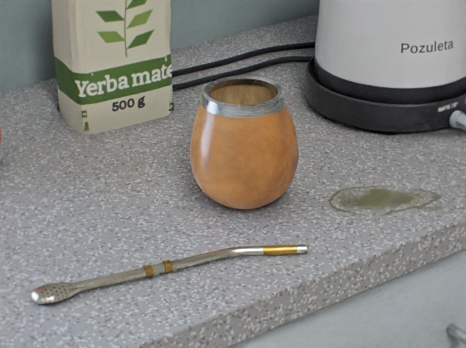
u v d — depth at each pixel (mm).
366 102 1029
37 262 846
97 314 784
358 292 859
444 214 909
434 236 888
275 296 808
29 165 991
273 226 894
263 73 1179
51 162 997
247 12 1304
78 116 1042
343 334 892
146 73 1052
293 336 859
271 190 893
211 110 876
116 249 863
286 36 1279
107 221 902
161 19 1038
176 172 978
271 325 817
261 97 926
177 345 770
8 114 1090
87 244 870
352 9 1014
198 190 948
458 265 946
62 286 800
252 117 867
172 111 1094
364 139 1036
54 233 885
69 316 782
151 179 967
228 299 801
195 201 931
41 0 1145
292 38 1273
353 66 1032
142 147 1023
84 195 941
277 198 913
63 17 1019
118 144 1029
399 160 997
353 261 846
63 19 1020
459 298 965
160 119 1077
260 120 870
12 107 1105
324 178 967
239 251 850
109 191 947
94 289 813
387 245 866
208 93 889
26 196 940
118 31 1020
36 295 791
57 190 949
